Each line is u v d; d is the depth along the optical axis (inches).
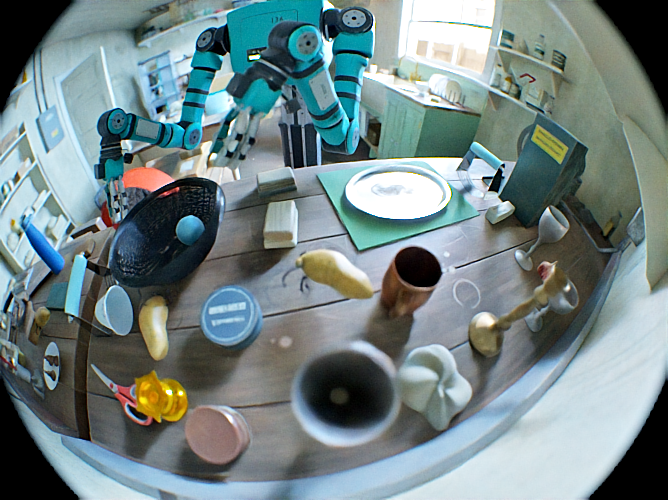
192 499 3.21
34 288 9.63
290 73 11.24
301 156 35.13
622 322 3.68
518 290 13.94
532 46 22.38
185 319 12.20
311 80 11.93
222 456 6.12
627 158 11.03
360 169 23.17
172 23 68.94
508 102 39.87
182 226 14.15
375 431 4.50
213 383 9.87
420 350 10.97
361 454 7.86
